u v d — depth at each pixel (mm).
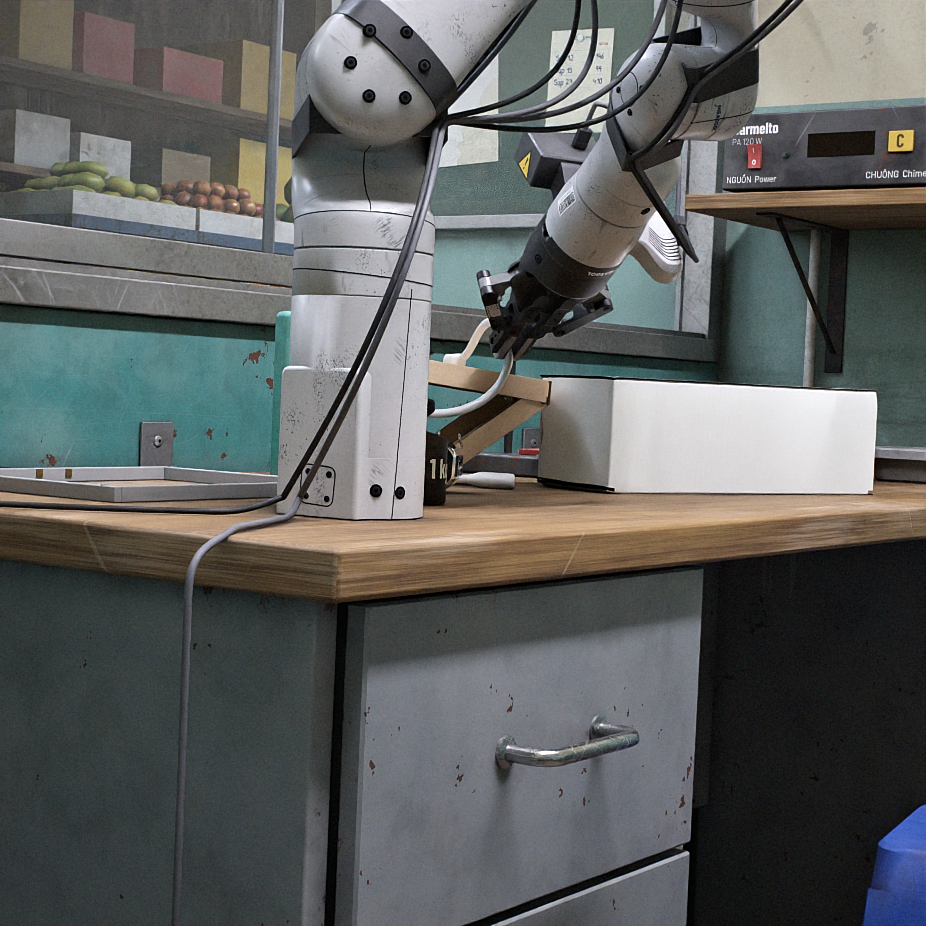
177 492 1262
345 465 1151
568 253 1470
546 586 1145
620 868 1268
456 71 1152
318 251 1159
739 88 1343
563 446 1656
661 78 1321
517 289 1529
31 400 1521
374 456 1158
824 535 1458
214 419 1703
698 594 1313
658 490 1638
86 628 1091
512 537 1090
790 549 1407
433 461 1329
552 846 1169
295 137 1200
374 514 1160
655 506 1448
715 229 2491
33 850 1119
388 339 1158
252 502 1283
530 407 1638
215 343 1698
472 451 1630
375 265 1152
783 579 2408
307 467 1165
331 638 1001
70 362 1554
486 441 1632
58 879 1107
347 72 1130
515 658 1120
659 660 1271
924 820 1763
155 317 1633
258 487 1331
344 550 959
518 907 1161
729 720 2455
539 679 1144
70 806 1100
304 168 1204
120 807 1076
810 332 2428
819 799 2380
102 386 1585
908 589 2308
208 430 1698
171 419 1657
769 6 2479
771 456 1718
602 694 1209
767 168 2209
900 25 2372
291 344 1185
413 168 1220
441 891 1070
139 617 1066
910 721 2308
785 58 2466
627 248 1467
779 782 2413
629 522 1247
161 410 1646
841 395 1766
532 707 1140
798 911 2398
